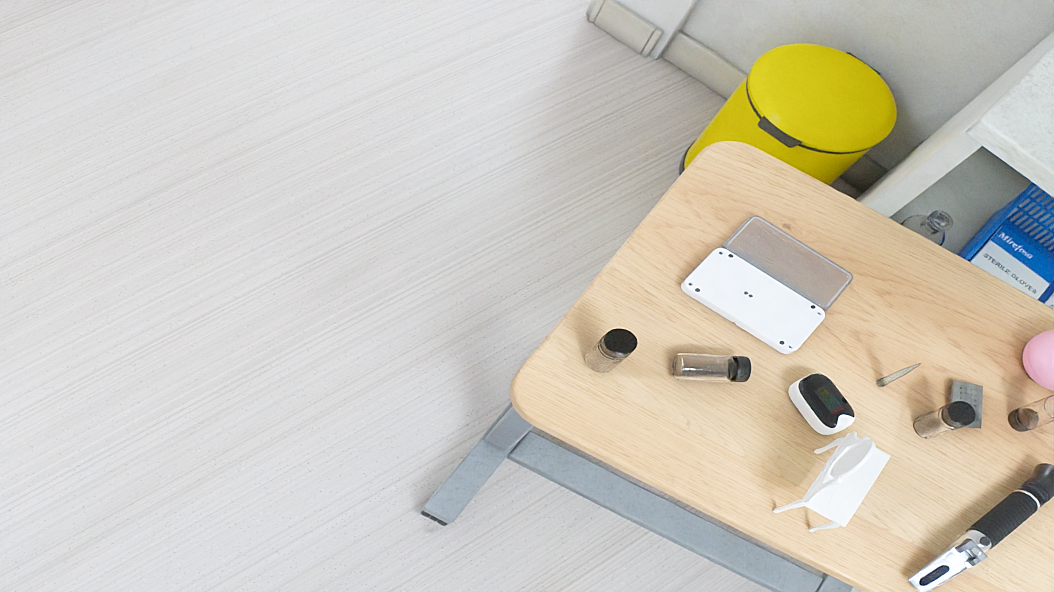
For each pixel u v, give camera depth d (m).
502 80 2.075
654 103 2.117
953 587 0.912
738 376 0.936
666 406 0.937
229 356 1.747
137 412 1.680
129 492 1.624
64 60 1.924
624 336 0.892
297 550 1.636
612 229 1.977
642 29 2.093
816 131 1.695
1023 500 0.924
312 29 2.049
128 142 1.876
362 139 1.963
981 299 1.046
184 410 1.696
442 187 1.951
